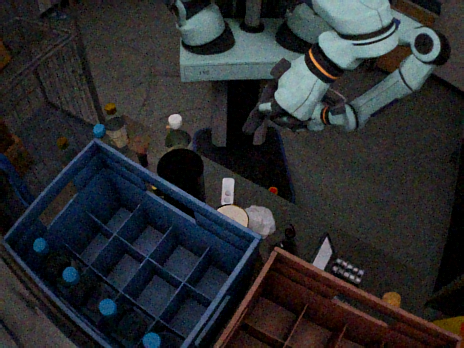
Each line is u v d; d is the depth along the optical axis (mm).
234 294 615
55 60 2721
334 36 428
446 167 2179
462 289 1442
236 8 1172
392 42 386
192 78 1062
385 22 367
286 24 1082
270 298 741
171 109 2351
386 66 2710
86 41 2891
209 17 974
